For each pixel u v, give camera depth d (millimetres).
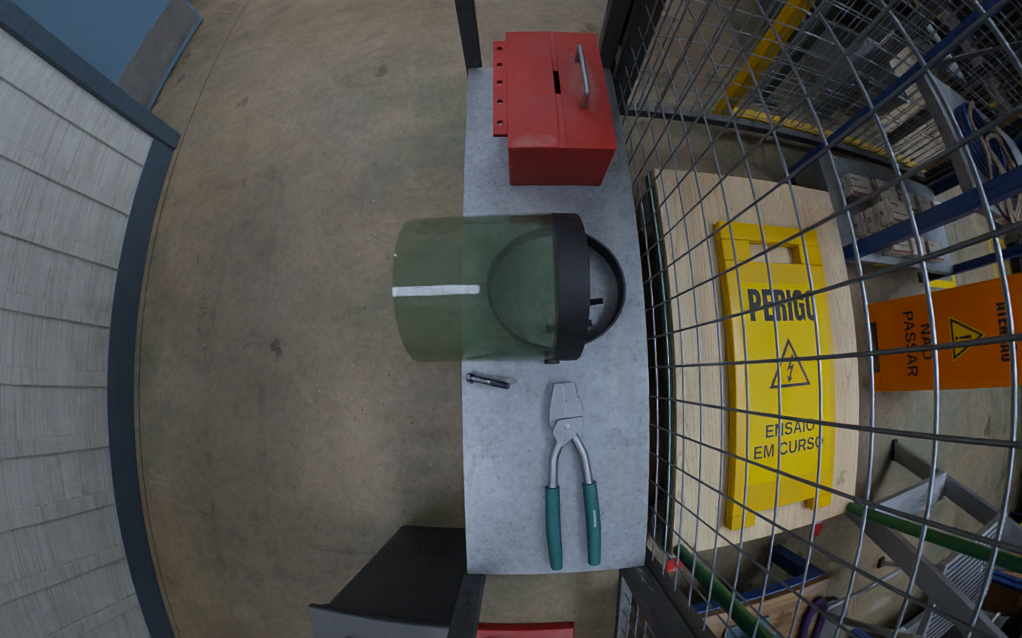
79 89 476
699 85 913
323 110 934
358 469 799
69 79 425
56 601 337
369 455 803
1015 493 634
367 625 386
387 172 894
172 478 802
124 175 758
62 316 569
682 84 914
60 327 566
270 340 846
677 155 880
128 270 822
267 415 821
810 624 505
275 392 828
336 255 868
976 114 279
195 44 1049
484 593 752
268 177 910
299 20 1012
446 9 980
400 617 402
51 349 532
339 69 957
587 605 740
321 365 833
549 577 754
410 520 781
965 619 185
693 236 644
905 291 811
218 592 752
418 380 823
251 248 882
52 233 509
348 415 816
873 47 763
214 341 851
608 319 508
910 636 284
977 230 830
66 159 511
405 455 801
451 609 443
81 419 620
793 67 191
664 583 443
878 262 677
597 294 513
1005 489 56
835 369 600
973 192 289
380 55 957
